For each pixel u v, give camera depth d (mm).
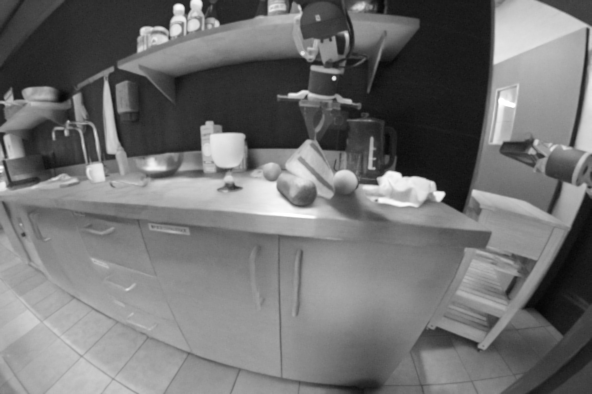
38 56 815
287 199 406
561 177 163
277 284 444
